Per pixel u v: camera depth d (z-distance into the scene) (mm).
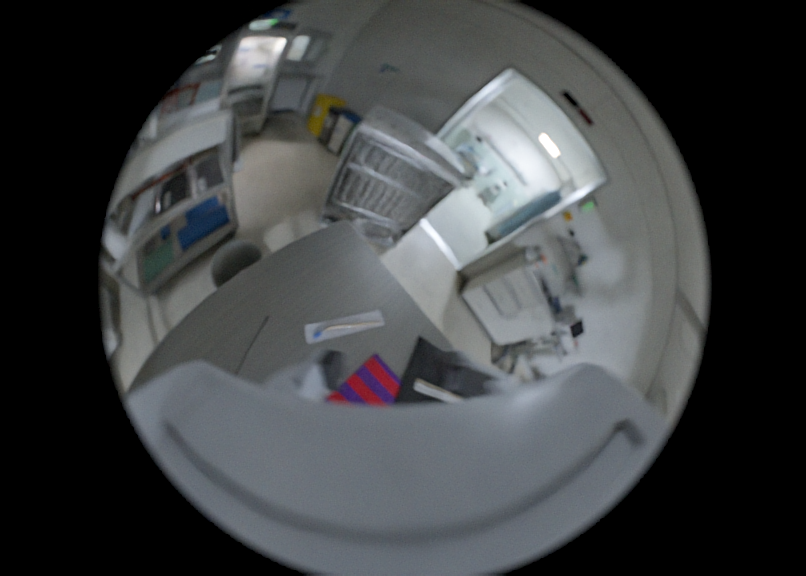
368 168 872
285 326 212
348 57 876
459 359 82
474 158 2755
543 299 1330
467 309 2010
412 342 330
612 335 1133
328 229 315
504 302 1619
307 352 217
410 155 802
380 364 272
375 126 639
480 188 4861
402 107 1291
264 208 1028
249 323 179
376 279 338
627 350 952
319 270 276
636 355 809
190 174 292
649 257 499
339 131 1490
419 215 1291
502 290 1566
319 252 287
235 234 799
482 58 518
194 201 334
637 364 784
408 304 360
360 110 1496
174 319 388
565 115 534
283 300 223
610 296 1050
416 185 1010
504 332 1808
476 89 832
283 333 206
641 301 698
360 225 1313
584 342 1489
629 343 917
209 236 569
